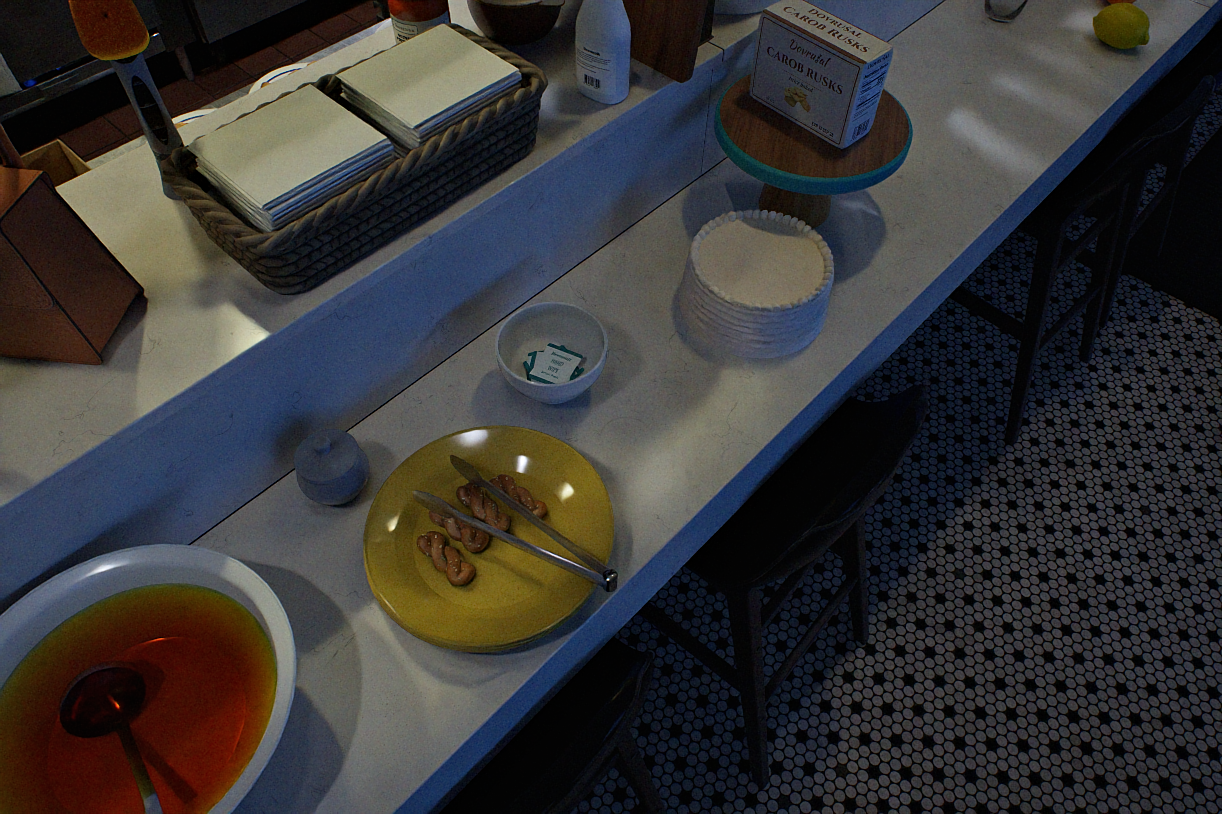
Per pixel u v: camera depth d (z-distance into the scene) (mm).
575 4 1267
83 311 830
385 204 918
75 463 792
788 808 1690
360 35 1646
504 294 1167
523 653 915
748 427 1093
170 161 899
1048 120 1485
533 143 1055
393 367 1079
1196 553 2033
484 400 1112
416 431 1082
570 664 993
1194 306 2503
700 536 1102
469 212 999
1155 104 2053
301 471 963
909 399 1245
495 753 971
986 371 2351
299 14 3364
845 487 1145
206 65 3151
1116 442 2218
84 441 801
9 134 2899
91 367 853
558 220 1164
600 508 976
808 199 1270
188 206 910
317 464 962
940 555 2020
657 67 1159
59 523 835
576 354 1108
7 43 2543
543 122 1098
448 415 1097
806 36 1114
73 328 817
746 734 1606
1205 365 2375
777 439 1100
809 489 1324
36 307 790
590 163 1146
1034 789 1717
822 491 1294
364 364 1035
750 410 1109
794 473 1362
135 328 883
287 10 3381
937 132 1461
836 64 1103
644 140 1210
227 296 912
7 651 822
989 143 1445
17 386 837
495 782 1066
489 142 985
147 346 870
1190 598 1965
